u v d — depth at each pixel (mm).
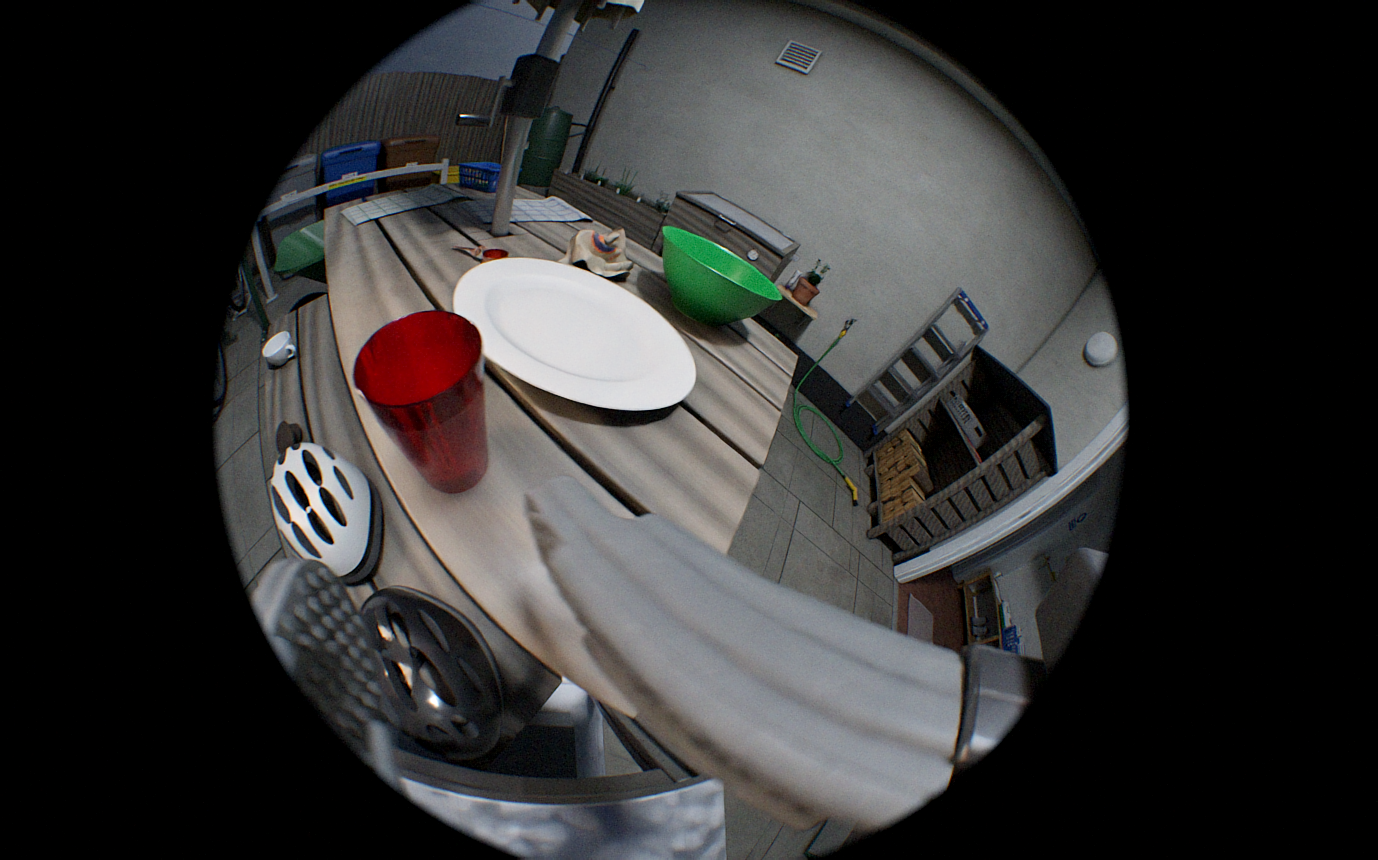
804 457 1660
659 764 139
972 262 966
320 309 360
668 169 1720
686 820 72
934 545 1191
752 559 1049
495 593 135
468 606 289
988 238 797
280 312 471
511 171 324
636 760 173
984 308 1049
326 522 162
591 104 1528
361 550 202
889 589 1247
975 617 1334
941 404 1563
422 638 169
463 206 450
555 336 293
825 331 1867
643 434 273
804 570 1111
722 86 1110
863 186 1160
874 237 1318
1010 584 1154
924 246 1141
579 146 1857
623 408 246
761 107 1125
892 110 696
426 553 300
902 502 1391
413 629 169
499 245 391
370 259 233
